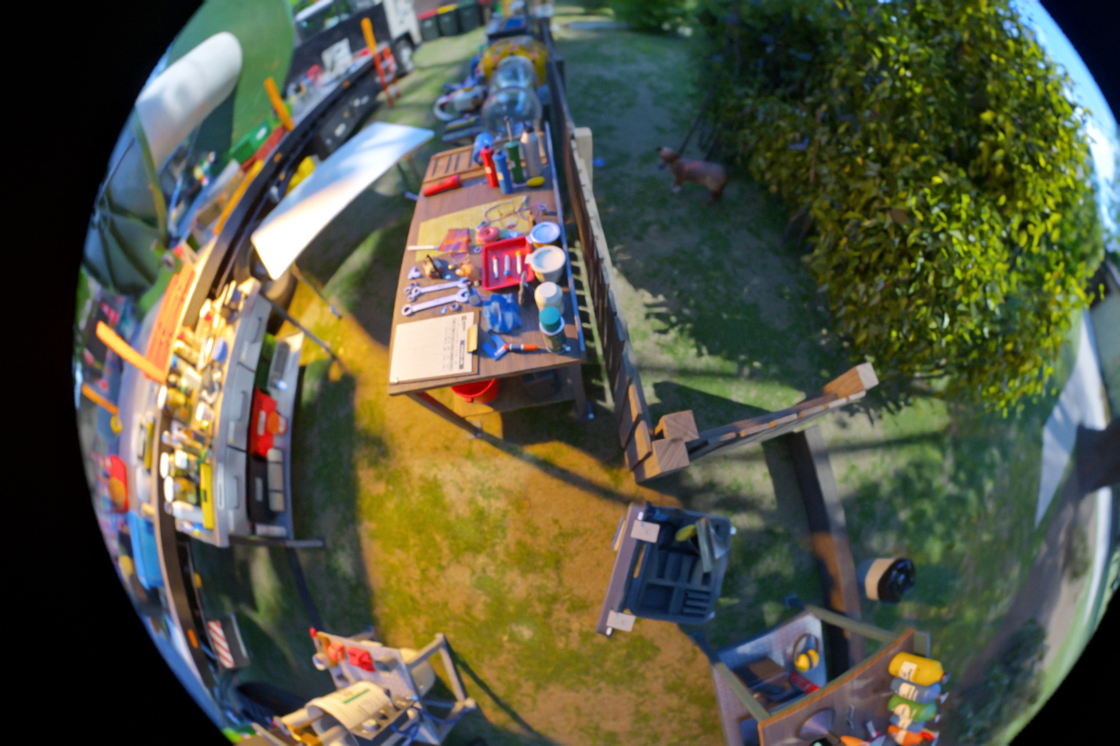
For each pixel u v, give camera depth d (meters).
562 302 0.993
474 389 1.468
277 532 0.915
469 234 1.148
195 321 0.776
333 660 0.633
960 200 0.918
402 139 1.558
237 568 0.912
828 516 1.298
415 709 0.573
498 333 0.999
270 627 0.805
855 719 0.397
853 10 0.667
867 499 1.501
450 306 1.023
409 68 3.847
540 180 1.263
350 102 2.284
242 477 0.764
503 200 1.250
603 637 1.191
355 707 0.438
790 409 1.111
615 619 0.840
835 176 1.452
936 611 1.104
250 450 0.950
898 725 0.299
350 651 0.673
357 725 0.315
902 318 1.136
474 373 0.937
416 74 3.941
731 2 1.351
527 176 1.326
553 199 1.261
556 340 0.906
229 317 0.878
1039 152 0.381
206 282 0.854
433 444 1.534
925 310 0.975
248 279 1.298
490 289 1.030
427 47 5.046
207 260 0.840
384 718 0.411
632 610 1.155
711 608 1.163
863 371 1.019
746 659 0.967
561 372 1.533
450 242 1.143
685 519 1.249
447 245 1.138
